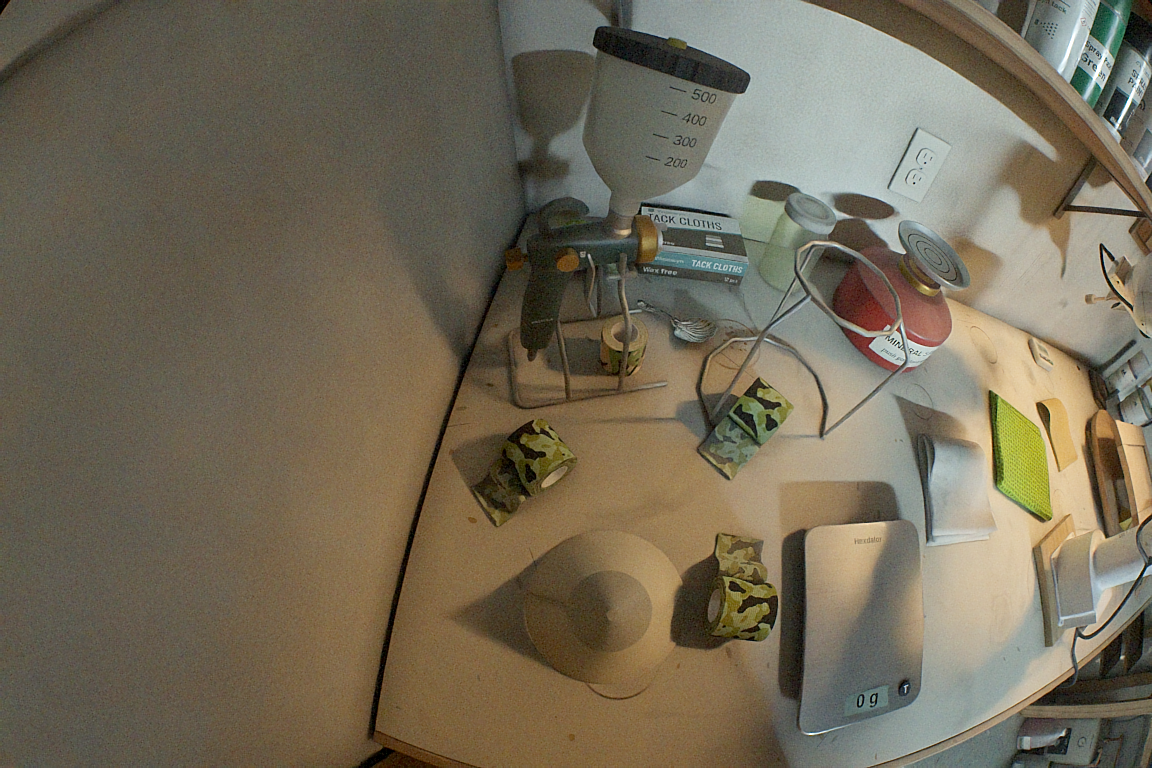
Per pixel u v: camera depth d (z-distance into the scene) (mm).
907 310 364
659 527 353
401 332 308
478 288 466
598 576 276
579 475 380
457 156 334
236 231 127
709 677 279
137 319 83
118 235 65
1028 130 193
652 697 273
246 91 99
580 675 277
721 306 485
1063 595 199
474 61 302
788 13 246
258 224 140
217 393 134
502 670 288
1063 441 345
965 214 366
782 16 252
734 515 355
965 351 452
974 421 388
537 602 303
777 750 231
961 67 193
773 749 232
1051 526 283
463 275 415
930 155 317
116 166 52
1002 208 318
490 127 390
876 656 251
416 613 312
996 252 386
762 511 355
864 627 269
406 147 249
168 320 100
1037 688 161
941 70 214
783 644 287
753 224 534
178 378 109
